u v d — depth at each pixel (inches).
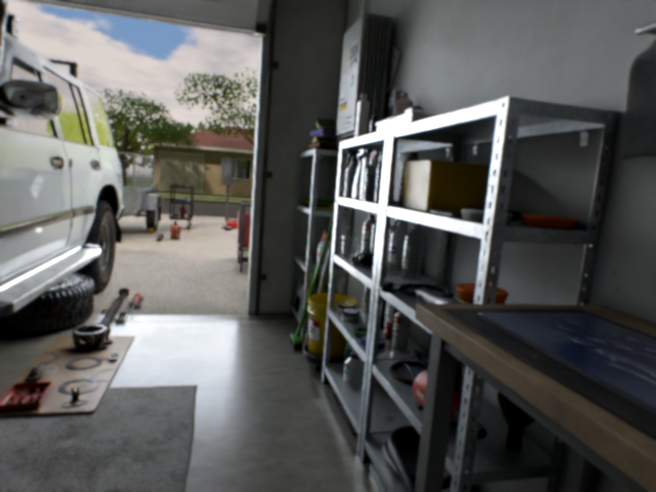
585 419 20.71
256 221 143.30
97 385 90.83
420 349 78.52
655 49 34.66
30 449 70.11
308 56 139.04
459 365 57.97
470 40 68.71
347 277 128.03
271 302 148.61
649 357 27.74
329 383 101.39
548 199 51.08
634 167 40.63
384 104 100.48
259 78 139.46
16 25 108.59
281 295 149.02
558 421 22.31
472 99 67.50
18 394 84.60
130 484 64.03
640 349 29.16
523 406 26.93
